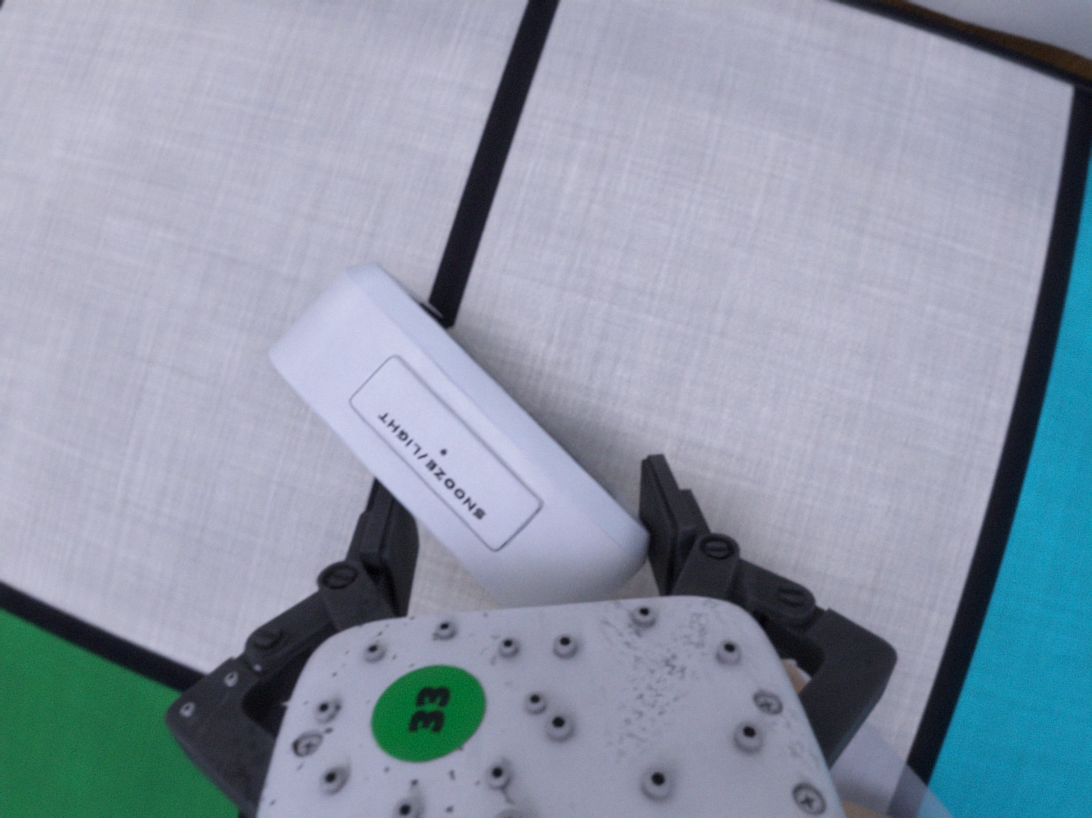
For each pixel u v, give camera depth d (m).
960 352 0.236
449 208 0.249
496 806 0.083
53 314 0.256
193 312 0.252
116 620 0.248
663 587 0.167
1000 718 0.229
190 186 0.255
